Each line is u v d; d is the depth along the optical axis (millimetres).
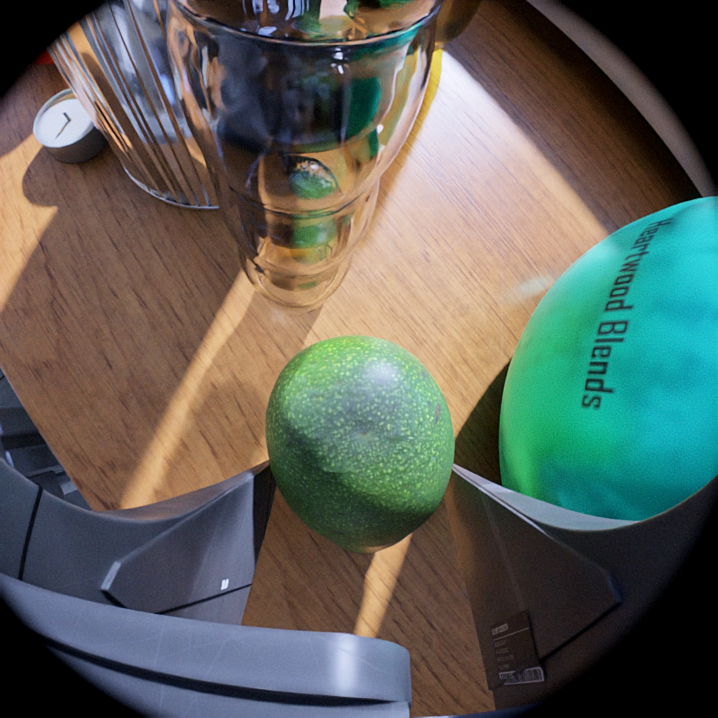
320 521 104
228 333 170
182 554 68
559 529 59
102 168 175
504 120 205
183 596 67
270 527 160
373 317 179
